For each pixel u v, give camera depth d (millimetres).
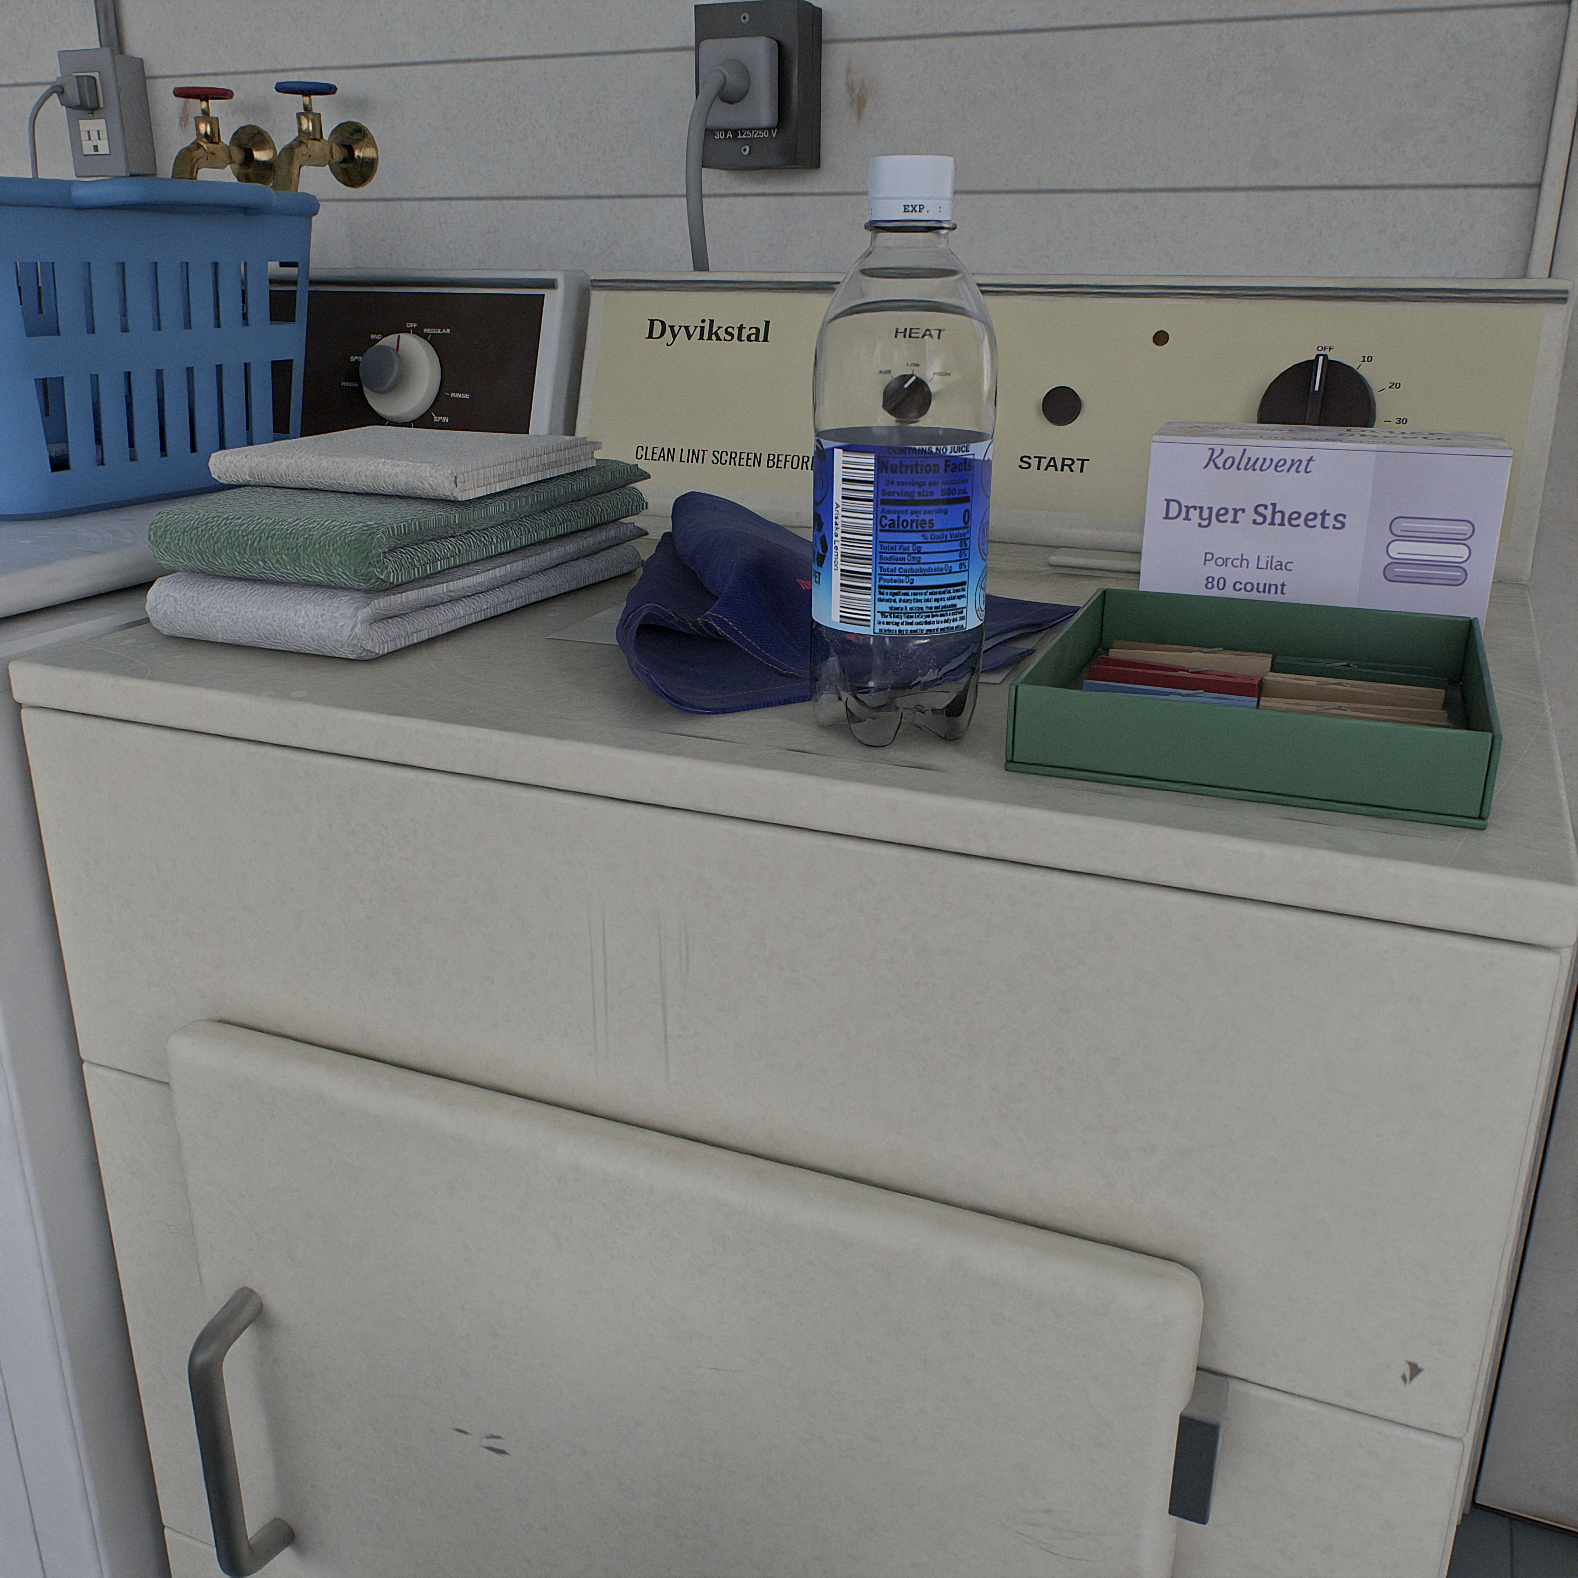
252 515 716
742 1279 611
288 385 1269
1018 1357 568
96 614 816
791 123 1191
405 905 667
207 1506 877
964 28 1167
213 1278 751
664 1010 627
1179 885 520
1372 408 934
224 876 708
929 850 558
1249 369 974
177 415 1011
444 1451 721
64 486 948
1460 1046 498
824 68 1219
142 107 1484
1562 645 1116
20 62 1538
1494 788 557
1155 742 547
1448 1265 523
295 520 703
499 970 657
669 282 1126
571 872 624
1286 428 802
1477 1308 524
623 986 632
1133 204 1157
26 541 879
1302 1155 533
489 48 1329
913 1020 580
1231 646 710
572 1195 635
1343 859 495
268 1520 798
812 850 574
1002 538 1035
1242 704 611
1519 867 485
